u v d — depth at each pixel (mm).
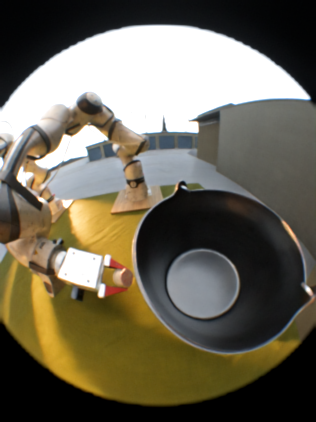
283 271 110
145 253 180
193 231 342
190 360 102
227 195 269
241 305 167
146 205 624
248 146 2188
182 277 302
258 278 180
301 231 1005
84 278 159
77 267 168
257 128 1588
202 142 6005
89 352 98
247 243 255
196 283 280
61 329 126
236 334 67
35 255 119
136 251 140
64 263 159
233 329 88
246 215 249
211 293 247
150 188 813
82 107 176
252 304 135
